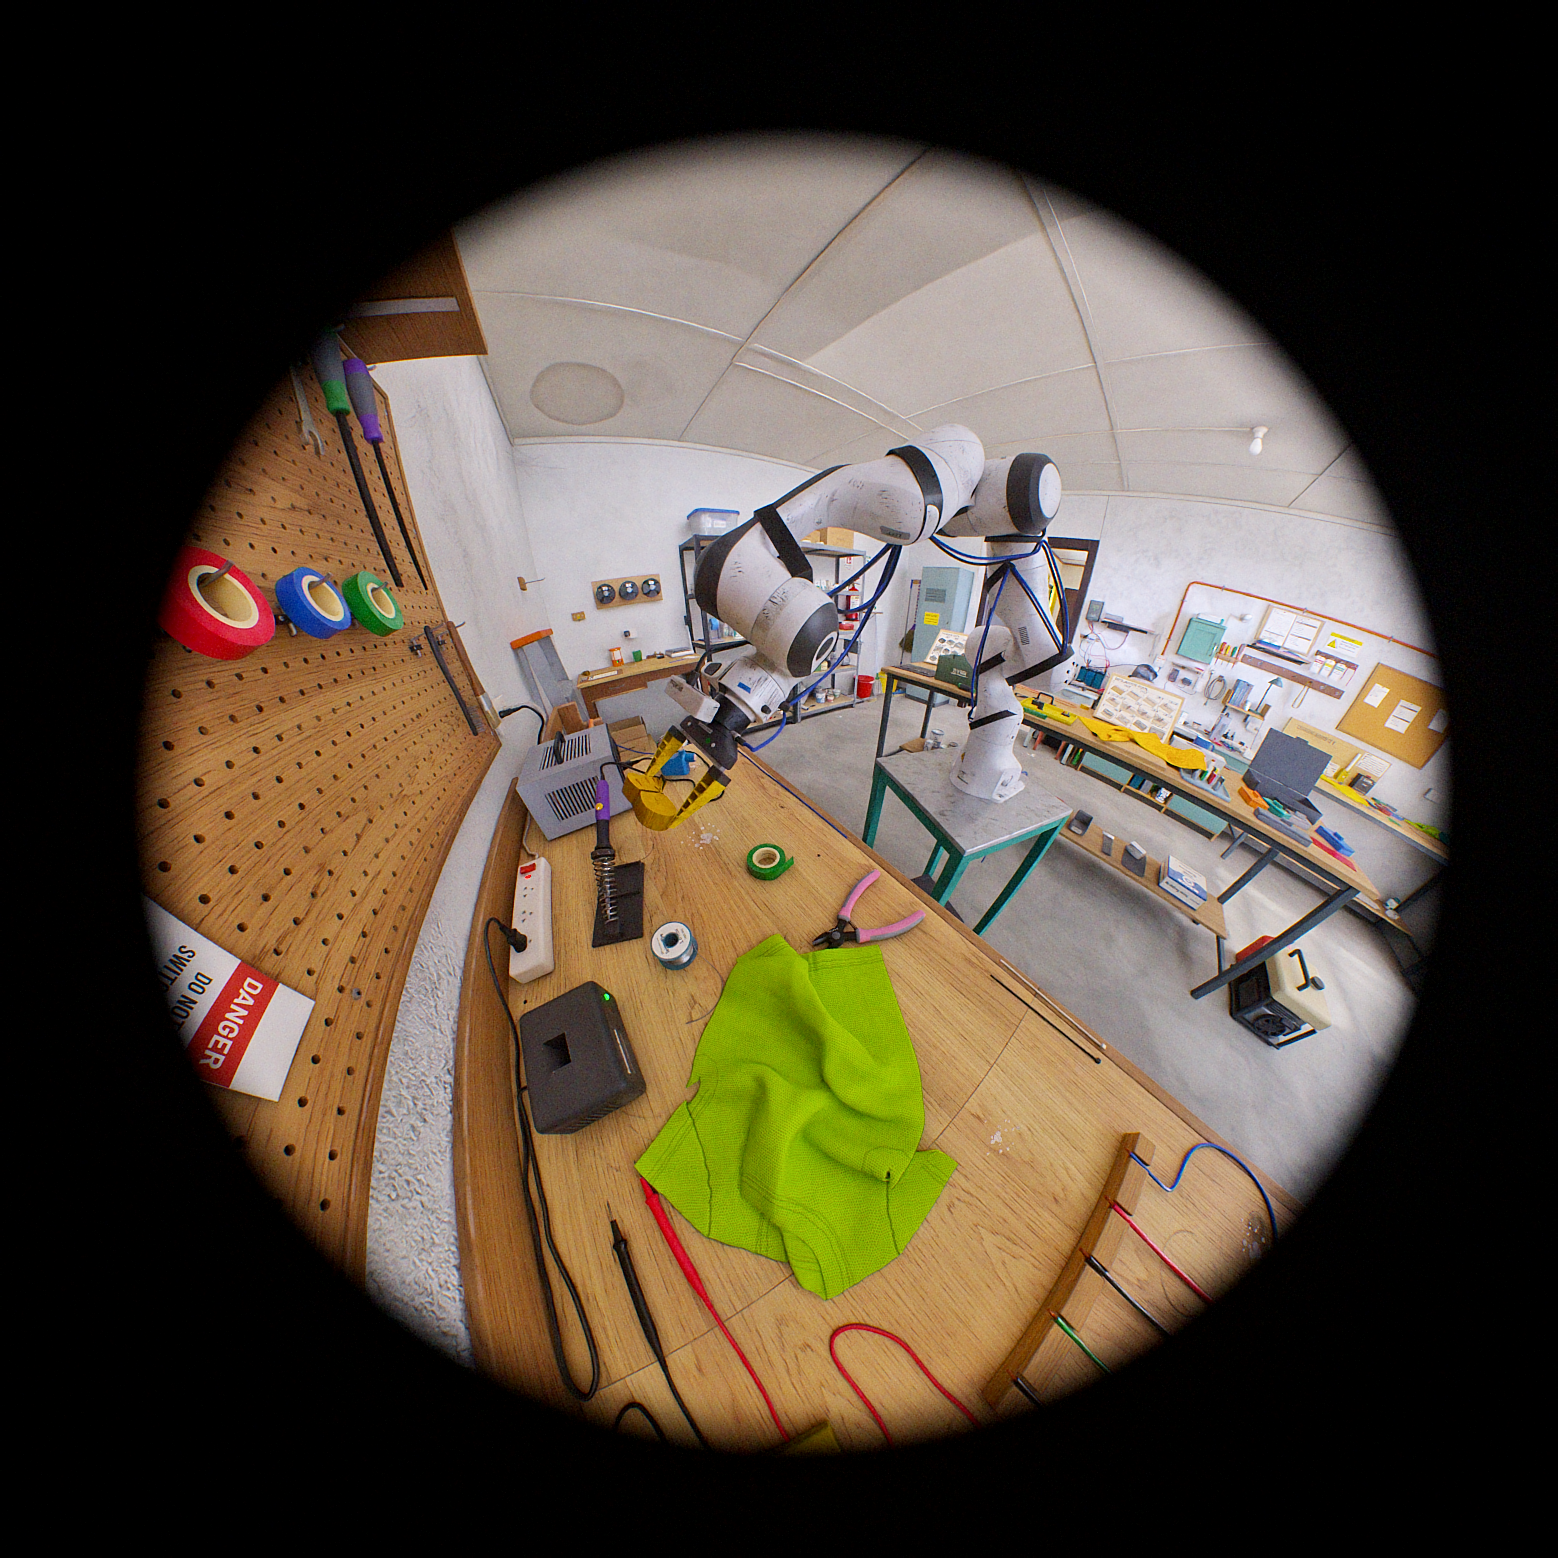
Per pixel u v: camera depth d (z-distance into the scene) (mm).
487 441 617
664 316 533
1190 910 883
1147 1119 137
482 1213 81
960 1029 257
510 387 642
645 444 1449
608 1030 217
